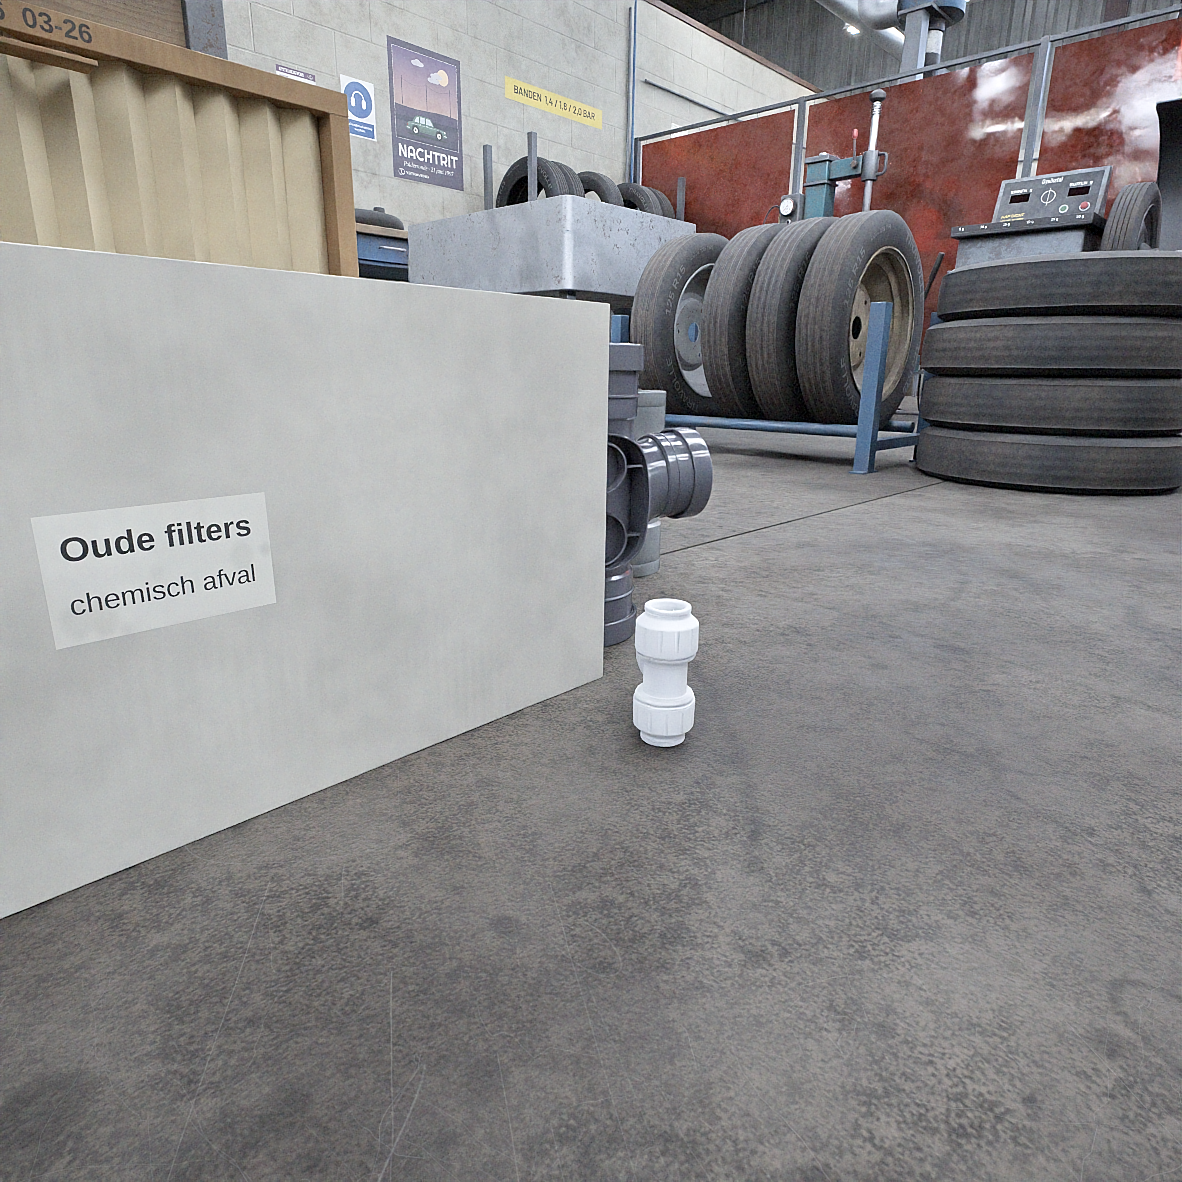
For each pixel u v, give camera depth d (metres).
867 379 1.947
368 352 0.441
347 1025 0.307
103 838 0.388
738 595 0.901
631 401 0.689
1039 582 0.974
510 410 0.525
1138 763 0.522
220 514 0.398
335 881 0.392
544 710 0.592
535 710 0.591
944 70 7.030
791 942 0.354
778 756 0.525
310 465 0.429
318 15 3.941
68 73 0.576
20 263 0.320
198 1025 0.306
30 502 0.339
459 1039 0.301
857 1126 0.268
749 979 0.332
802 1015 0.314
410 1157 0.256
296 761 0.459
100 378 0.348
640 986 0.328
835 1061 0.293
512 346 0.515
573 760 0.517
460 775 0.496
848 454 2.463
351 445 0.445
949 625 0.803
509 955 0.344
